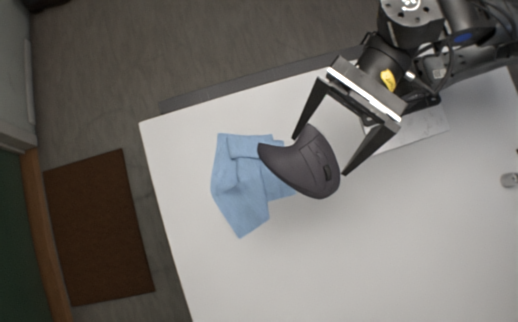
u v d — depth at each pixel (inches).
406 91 24.70
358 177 29.41
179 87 62.96
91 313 56.80
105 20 65.33
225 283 28.15
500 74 30.87
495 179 29.27
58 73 63.72
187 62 63.69
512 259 28.07
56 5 65.60
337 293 27.95
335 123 30.12
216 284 28.14
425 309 27.59
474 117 30.18
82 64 63.92
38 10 64.97
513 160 29.53
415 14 13.79
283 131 30.04
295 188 19.28
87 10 65.80
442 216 28.82
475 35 16.45
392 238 28.60
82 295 57.03
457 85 30.66
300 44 64.10
